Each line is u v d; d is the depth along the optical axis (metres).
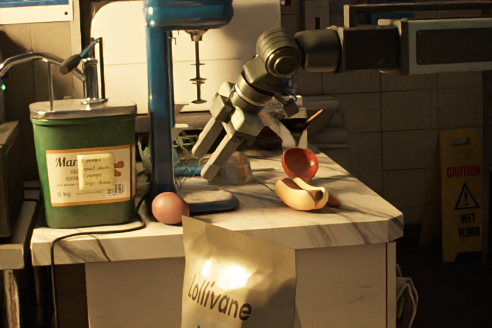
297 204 2.010
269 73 1.773
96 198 1.950
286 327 0.820
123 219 1.974
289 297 0.814
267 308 0.824
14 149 2.133
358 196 2.153
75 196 1.940
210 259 0.899
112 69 2.599
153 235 1.886
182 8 1.979
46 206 1.956
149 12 1.978
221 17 1.997
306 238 1.923
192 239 0.929
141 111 2.624
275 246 0.824
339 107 5.247
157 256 1.892
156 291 1.923
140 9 2.584
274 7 2.626
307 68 1.778
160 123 2.037
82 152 1.926
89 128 1.921
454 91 5.312
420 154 5.341
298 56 1.759
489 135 3.768
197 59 2.057
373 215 1.975
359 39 1.783
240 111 1.803
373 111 5.273
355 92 5.246
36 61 2.566
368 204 2.073
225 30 2.620
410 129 5.313
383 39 1.795
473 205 5.063
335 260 1.958
